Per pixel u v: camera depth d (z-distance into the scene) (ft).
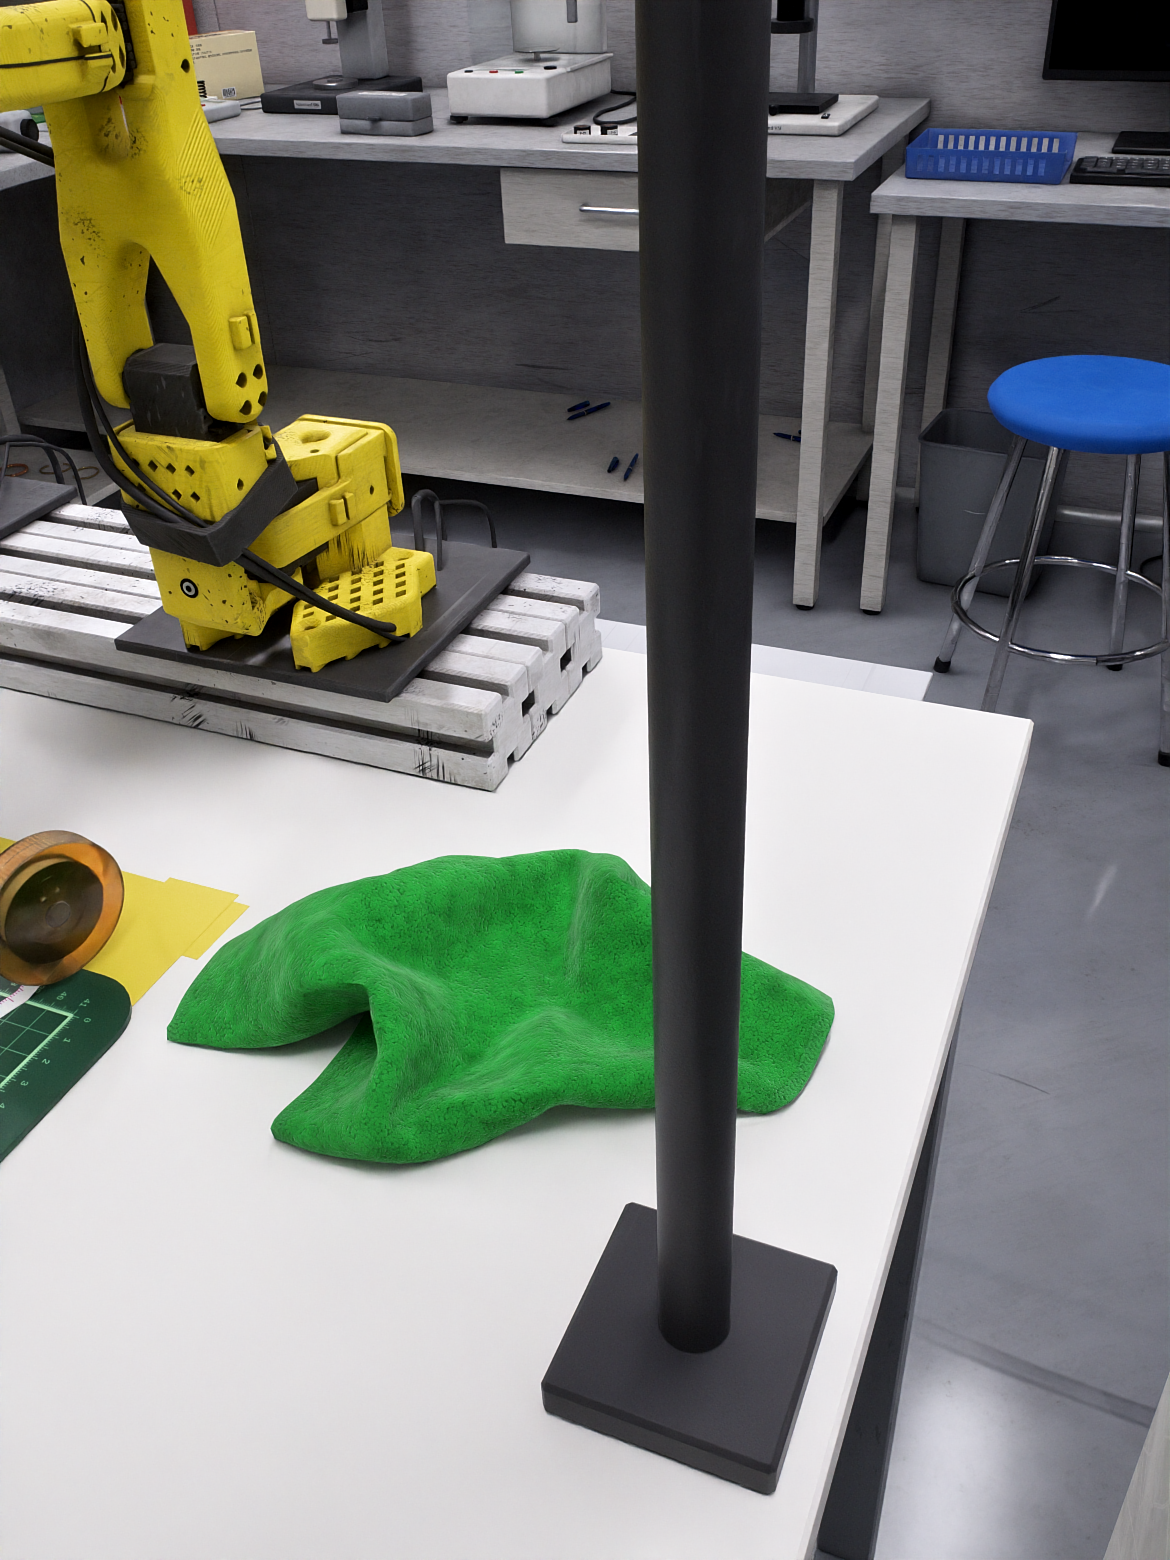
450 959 1.478
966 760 1.862
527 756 1.908
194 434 1.602
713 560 0.700
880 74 8.417
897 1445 4.049
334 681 1.798
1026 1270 4.526
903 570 8.873
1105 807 6.650
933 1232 4.661
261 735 1.946
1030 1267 4.535
